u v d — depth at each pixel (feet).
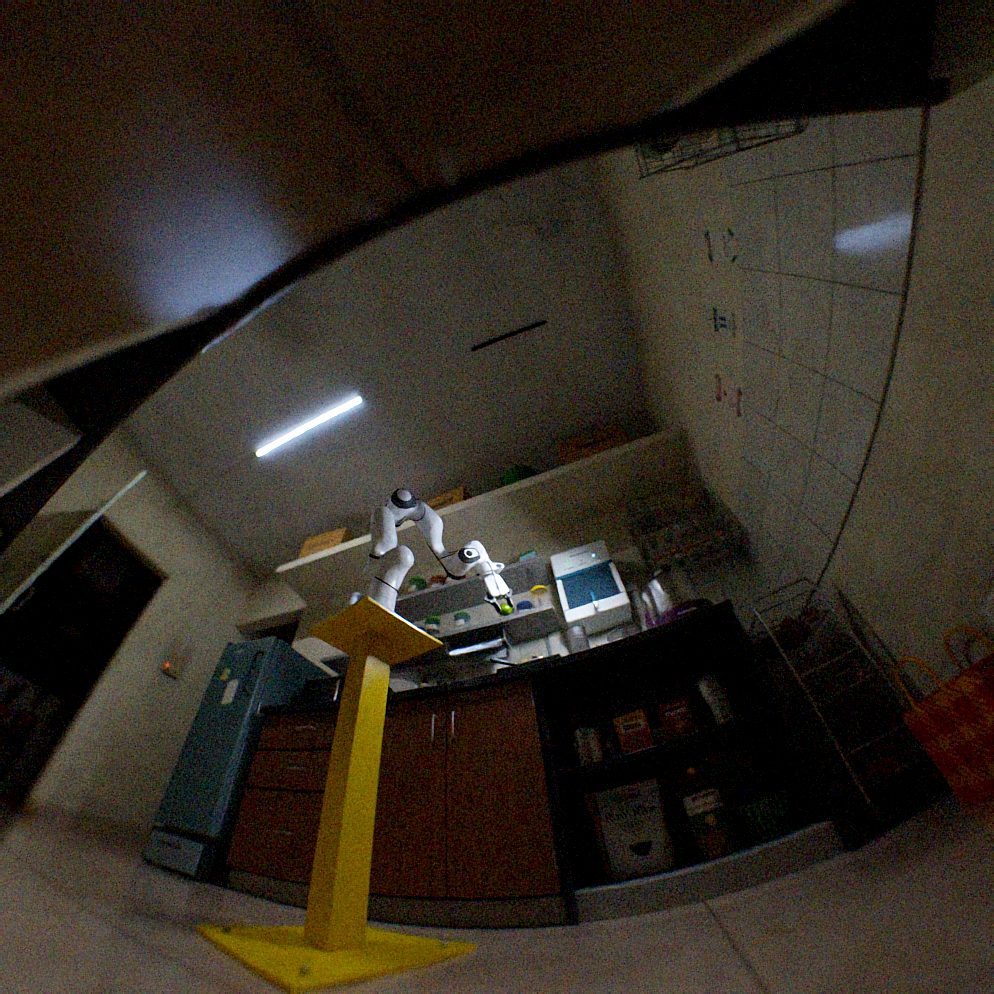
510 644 6.100
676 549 6.184
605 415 9.281
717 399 5.282
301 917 2.115
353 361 7.943
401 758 3.682
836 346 2.490
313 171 0.631
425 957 1.345
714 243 3.619
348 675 3.238
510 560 8.278
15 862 1.240
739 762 3.568
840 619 3.081
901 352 1.856
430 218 6.217
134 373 1.608
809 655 3.859
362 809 2.219
